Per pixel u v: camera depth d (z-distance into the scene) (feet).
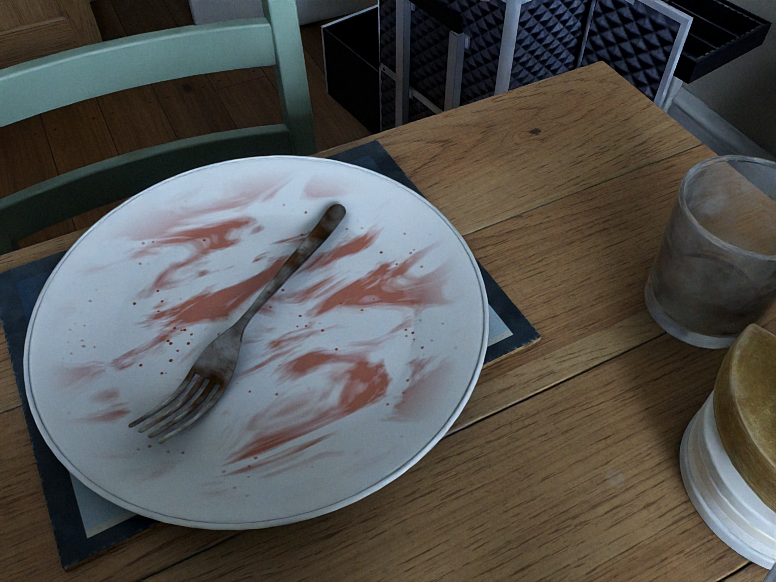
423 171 1.742
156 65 2.289
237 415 1.278
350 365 1.344
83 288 1.422
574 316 1.459
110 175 2.458
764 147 4.603
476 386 1.355
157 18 6.866
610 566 1.142
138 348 1.372
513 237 1.600
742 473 1.095
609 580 1.128
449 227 1.492
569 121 1.861
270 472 1.189
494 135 1.827
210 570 1.143
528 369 1.379
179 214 1.565
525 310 1.470
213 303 1.440
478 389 1.351
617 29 3.389
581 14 3.541
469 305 1.371
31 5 5.621
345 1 6.712
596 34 3.512
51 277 1.410
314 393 1.306
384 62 4.376
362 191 1.587
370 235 1.545
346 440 1.231
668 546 1.161
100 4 7.039
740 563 1.143
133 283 1.468
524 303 1.481
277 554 1.158
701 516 1.186
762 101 4.491
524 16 3.291
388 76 4.416
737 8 3.668
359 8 6.830
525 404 1.330
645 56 3.326
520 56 3.459
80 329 1.368
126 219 1.527
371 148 1.774
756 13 4.306
